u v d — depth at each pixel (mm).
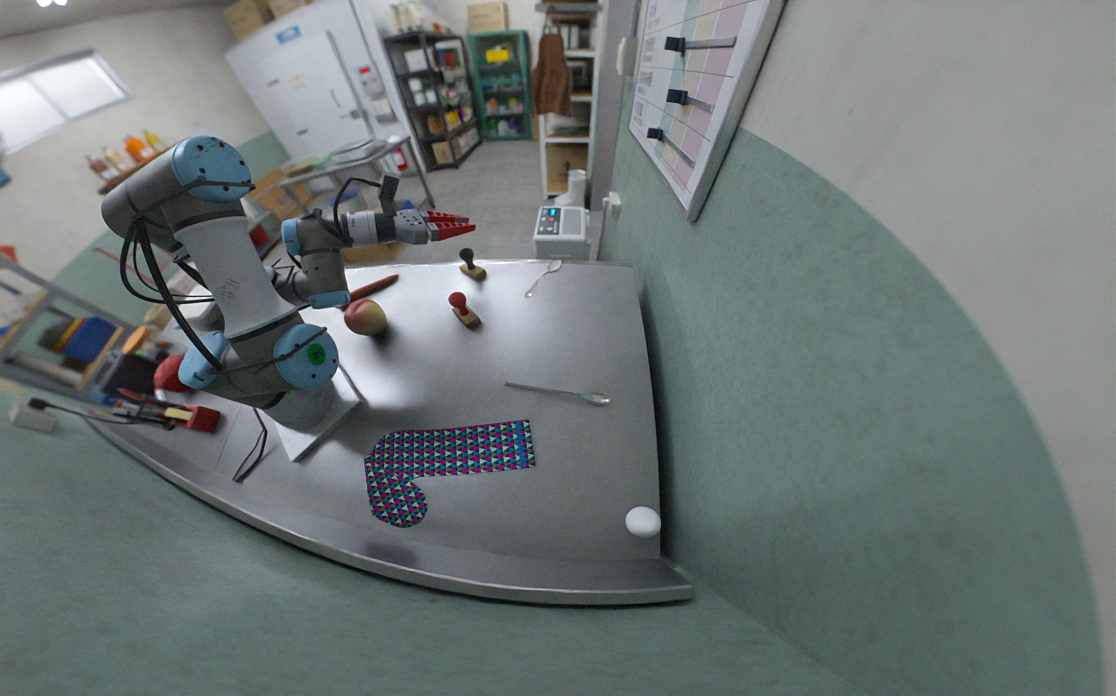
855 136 89
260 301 199
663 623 155
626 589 191
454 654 110
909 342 83
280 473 320
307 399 334
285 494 303
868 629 59
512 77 2659
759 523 174
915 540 60
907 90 51
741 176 213
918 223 71
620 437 367
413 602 168
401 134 2364
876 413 98
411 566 204
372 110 2032
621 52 490
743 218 223
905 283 83
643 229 596
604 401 393
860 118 81
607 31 886
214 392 211
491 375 422
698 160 274
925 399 73
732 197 236
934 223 63
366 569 192
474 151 3360
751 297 223
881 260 95
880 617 57
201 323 458
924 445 70
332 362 282
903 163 69
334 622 111
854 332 116
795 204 153
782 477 163
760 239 202
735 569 183
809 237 146
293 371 220
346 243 315
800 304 162
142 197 94
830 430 128
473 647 121
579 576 225
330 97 1743
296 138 2132
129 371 327
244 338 188
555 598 187
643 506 314
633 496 322
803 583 111
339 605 133
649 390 405
